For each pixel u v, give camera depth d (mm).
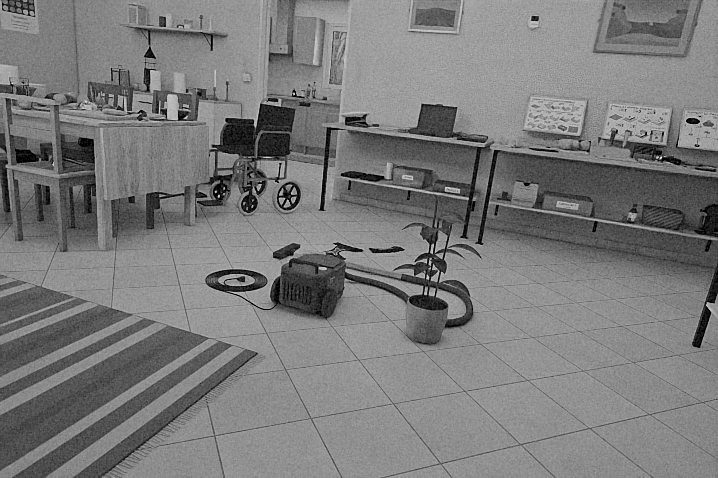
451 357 2141
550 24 4053
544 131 4077
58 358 1828
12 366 1754
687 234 3717
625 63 3927
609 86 3999
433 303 2236
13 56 5249
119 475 1337
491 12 4191
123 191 2891
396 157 4764
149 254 2984
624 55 3917
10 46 5204
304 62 8299
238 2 5007
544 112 4131
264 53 5102
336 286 2479
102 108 3304
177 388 1722
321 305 2368
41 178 2808
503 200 4302
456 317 2553
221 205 3940
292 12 8474
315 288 2318
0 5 5046
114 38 5655
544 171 4312
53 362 1801
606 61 3969
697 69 3772
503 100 4306
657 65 3855
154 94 3773
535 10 4070
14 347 1870
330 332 2249
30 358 1811
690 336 2634
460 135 4157
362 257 3347
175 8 5284
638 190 4086
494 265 3479
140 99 5129
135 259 2881
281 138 4066
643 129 3880
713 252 3993
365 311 2508
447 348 2217
